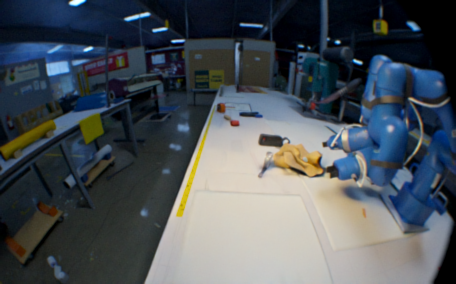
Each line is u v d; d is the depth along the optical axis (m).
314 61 1.037
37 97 3.581
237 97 1.703
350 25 3.591
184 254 0.287
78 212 1.453
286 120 0.990
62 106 4.680
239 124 0.862
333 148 0.425
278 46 10.712
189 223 0.350
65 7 2.880
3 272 0.687
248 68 4.299
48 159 2.552
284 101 1.631
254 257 0.272
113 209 1.512
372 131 0.257
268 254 0.274
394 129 0.188
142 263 1.054
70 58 8.724
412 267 0.134
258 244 0.295
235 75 4.416
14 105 2.816
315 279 0.212
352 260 0.220
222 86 2.804
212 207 0.389
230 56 4.214
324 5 0.914
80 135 3.556
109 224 1.351
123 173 2.051
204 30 8.415
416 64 2.847
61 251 1.047
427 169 0.172
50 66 7.337
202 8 5.205
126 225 1.351
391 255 0.188
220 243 0.305
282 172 0.498
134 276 0.962
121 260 1.061
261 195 0.414
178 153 2.452
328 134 0.797
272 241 0.297
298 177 0.471
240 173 0.503
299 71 1.329
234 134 0.773
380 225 0.263
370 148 0.287
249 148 0.645
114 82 2.059
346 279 0.192
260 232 0.319
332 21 3.969
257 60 4.124
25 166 0.761
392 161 0.207
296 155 0.514
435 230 0.157
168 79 9.847
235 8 4.786
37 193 1.681
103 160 2.112
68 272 0.903
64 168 2.224
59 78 8.316
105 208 1.520
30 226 1.074
